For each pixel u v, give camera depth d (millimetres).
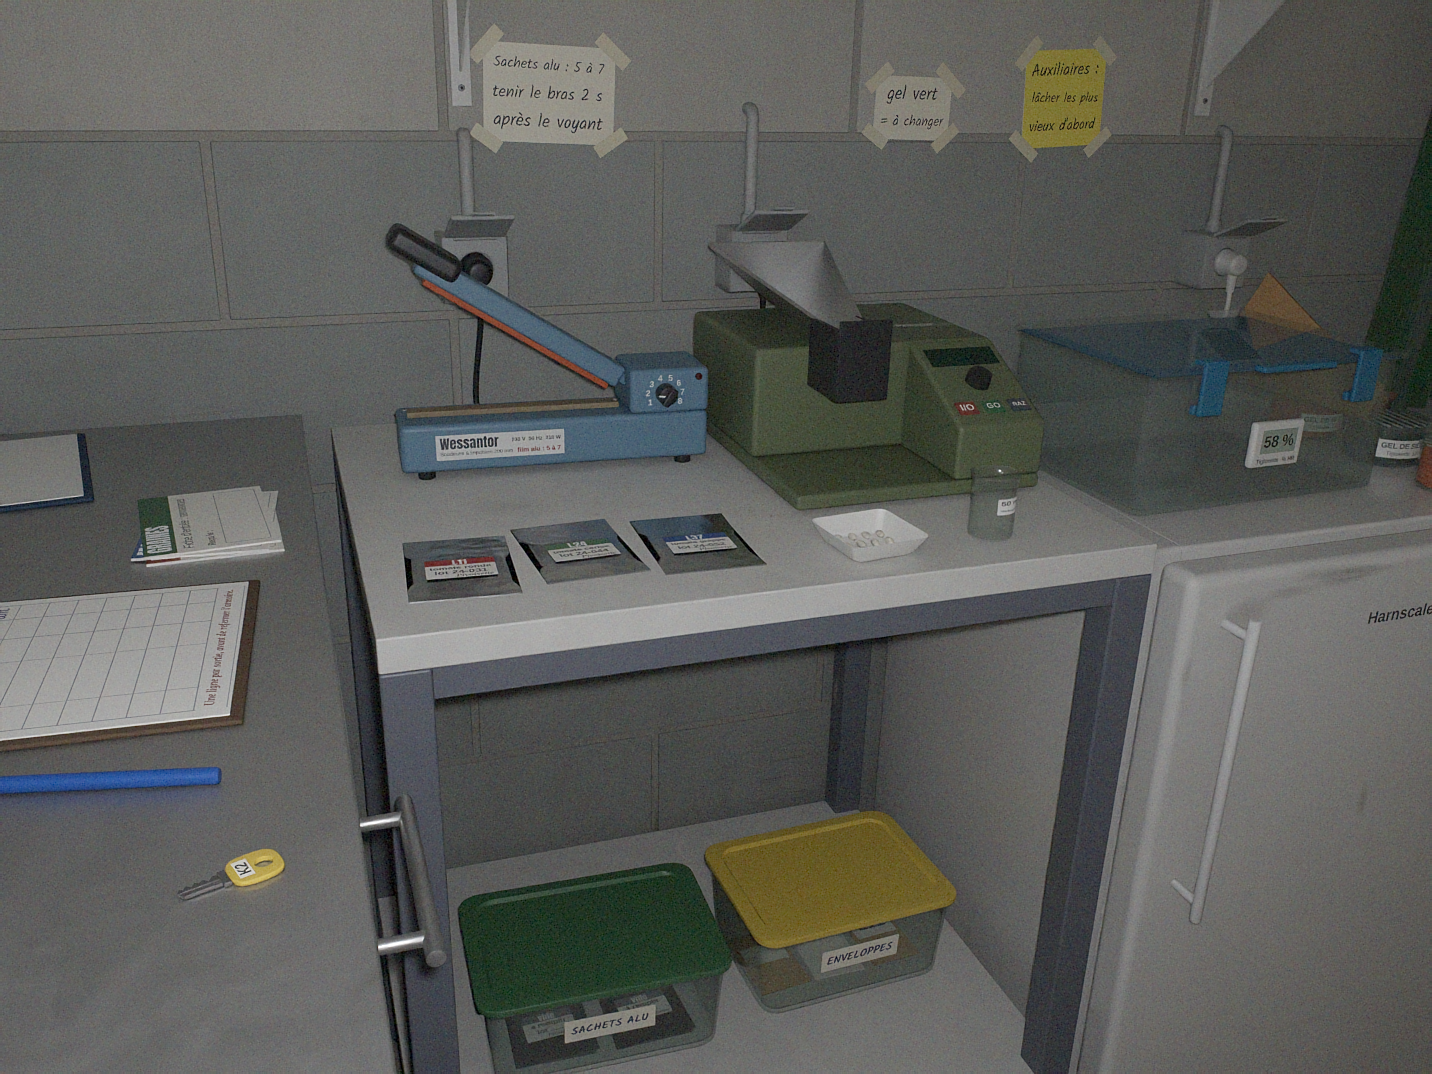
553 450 1279
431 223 1399
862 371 1205
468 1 1253
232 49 1272
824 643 1054
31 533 1041
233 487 1162
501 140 1391
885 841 1567
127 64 1246
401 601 979
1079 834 1237
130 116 1263
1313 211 1807
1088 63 1600
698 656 1017
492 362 1479
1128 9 1593
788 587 1023
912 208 1591
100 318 1320
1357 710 1291
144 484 1164
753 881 1484
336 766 715
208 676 801
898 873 1506
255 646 855
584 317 1497
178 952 564
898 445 1337
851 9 1473
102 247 1296
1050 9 1558
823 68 1487
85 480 1159
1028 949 1491
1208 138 1705
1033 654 1417
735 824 1795
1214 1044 1413
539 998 1285
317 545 1032
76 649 832
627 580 1029
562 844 1756
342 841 647
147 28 1240
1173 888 1292
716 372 1357
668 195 1479
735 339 1294
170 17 1244
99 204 1281
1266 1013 1426
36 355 1311
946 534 1147
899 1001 1463
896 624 1073
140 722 745
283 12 1276
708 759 1788
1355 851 1374
